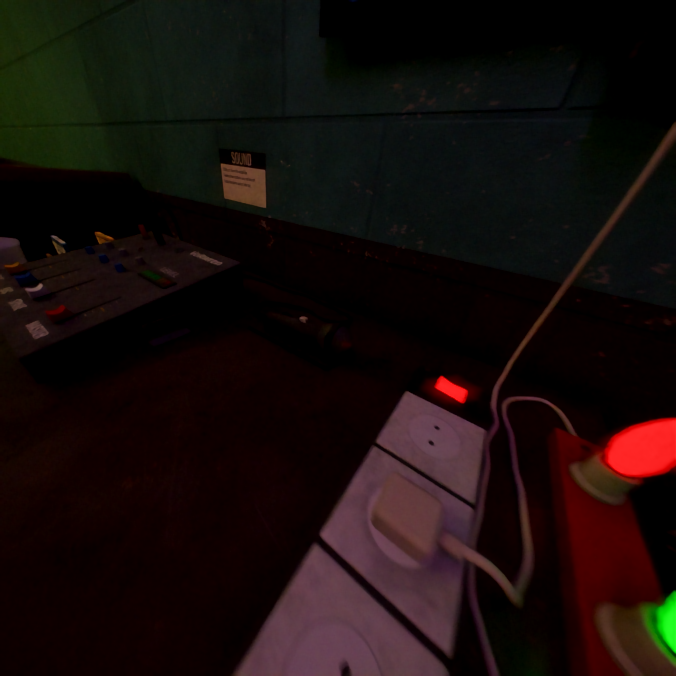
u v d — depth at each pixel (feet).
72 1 2.098
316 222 1.605
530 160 0.944
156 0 1.613
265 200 1.771
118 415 0.872
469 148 1.030
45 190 2.214
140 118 2.219
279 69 1.342
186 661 0.455
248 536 0.618
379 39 1.052
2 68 3.605
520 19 0.824
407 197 1.239
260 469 0.759
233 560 0.577
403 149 1.165
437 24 0.938
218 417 0.902
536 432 0.974
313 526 0.647
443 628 0.431
